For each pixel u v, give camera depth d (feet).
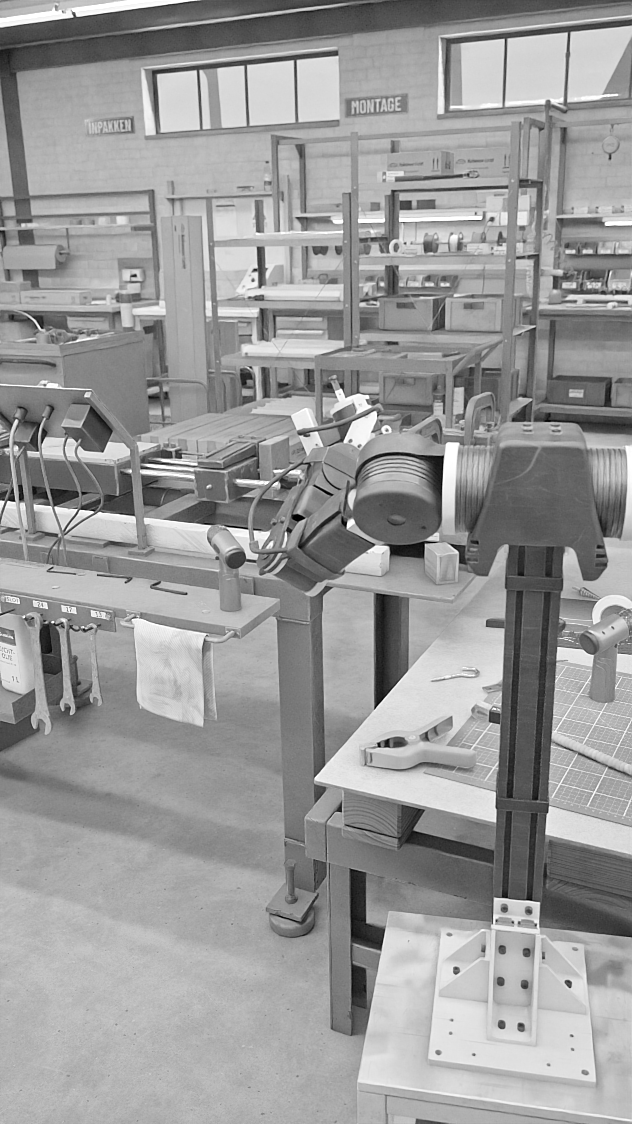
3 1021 6.246
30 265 28.991
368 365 14.817
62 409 6.571
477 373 15.647
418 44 23.455
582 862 4.560
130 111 27.222
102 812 8.473
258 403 19.654
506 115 23.105
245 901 7.307
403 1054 3.997
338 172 25.237
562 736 4.996
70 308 26.791
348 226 16.415
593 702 5.450
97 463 7.912
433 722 5.055
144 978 6.577
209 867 7.707
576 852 4.558
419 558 6.622
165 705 6.032
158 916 7.169
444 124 23.757
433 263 16.007
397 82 23.929
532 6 21.959
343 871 5.683
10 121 28.951
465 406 17.074
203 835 8.116
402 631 8.167
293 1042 6.031
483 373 18.030
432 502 3.465
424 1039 4.068
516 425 3.577
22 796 8.744
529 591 3.575
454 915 7.105
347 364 14.958
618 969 4.423
